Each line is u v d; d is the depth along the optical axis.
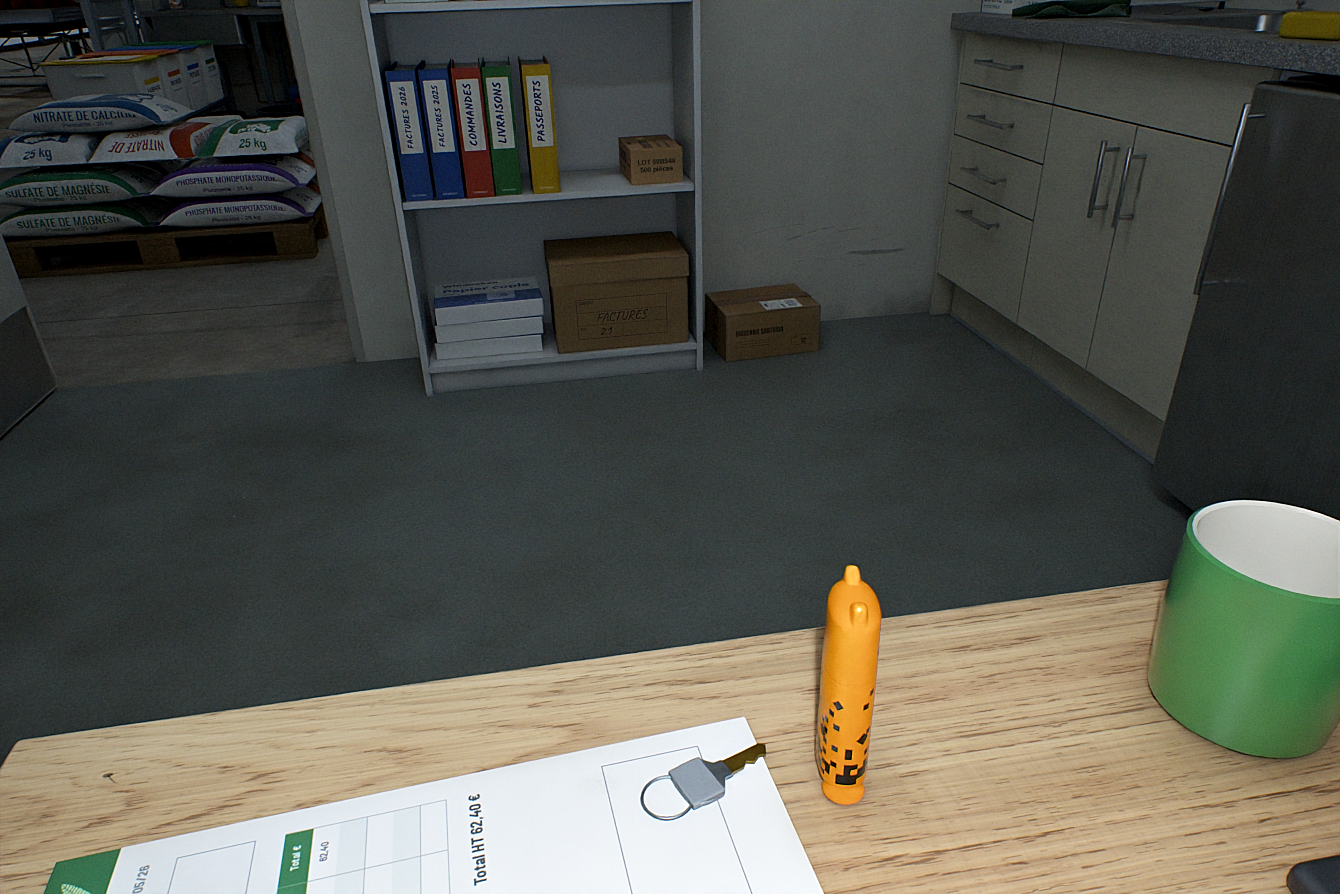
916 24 2.618
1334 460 1.512
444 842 0.375
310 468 2.204
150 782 0.411
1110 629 0.484
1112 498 1.981
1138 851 0.365
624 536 1.902
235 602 1.740
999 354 2.710
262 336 3.020
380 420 2.429
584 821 0.382
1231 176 1.618
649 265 2.500
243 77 6.072
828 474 2.108
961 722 0.428
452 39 2.411
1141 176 1.952
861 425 2.324
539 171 2.336
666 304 2.567
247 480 2.160
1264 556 0.433
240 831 0.383
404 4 2.105
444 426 2.386
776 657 0.472
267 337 3.011
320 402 2.542
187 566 1.851
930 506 1.973
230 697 1.512
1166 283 1.911
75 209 3.626
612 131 2.589
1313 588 0.423
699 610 1.678
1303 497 1.580
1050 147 2.264
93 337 3.054
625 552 1.850
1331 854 0.362
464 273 2.704
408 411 2.474
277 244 3.786
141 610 1.727
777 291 2.824
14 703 1.516
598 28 2.459
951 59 2.682
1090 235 2.144
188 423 2.445
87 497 2.110
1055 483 2.044
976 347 2.763
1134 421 2.158
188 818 0.392
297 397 2.576
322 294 3.399
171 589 1.783
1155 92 1.886
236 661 1.590
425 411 2.471
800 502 2.002
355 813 0.390
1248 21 2.121
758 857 0.365
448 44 2.415
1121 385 2.090
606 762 0.410
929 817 0.382
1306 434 1.560
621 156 2.546
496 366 2.548
